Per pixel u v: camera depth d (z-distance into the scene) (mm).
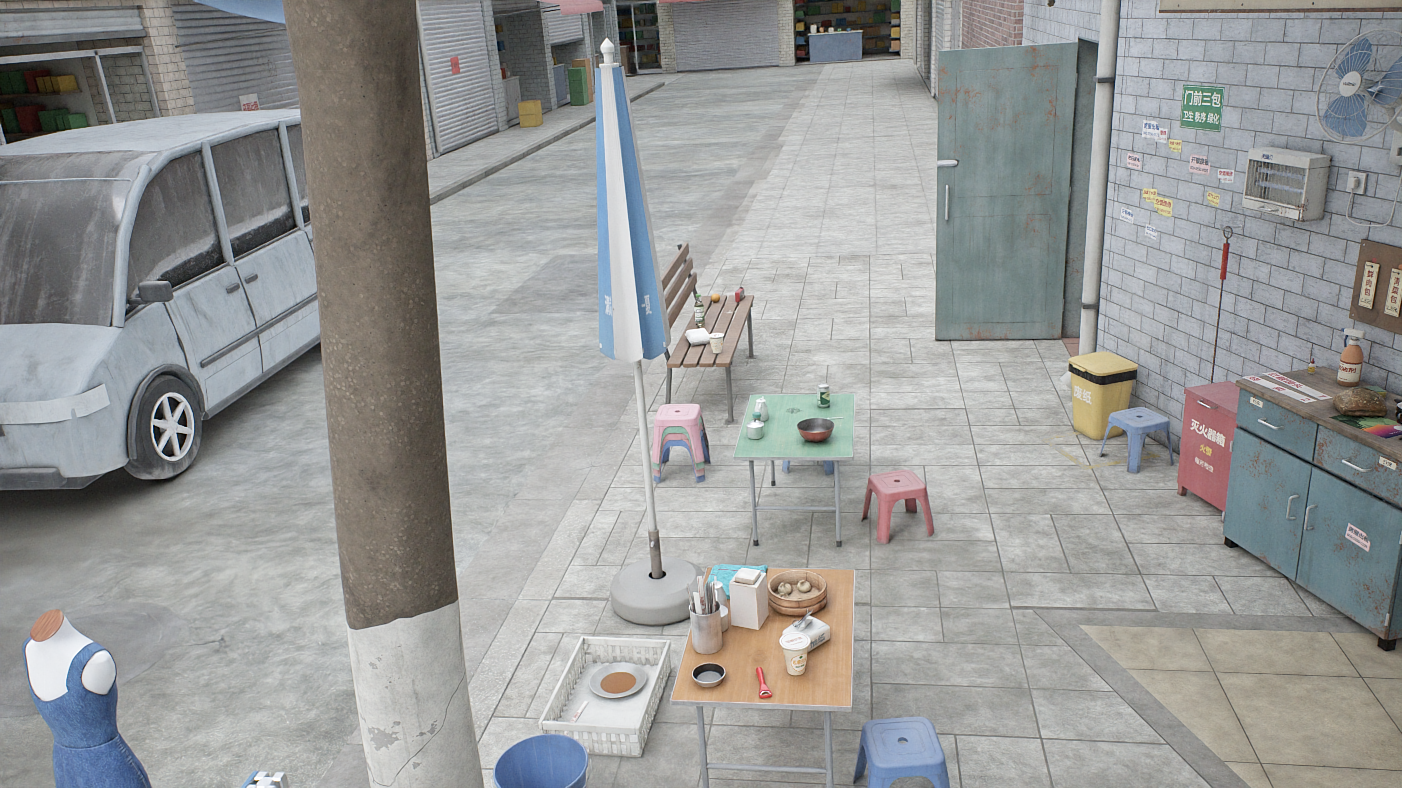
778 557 5030
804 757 3722
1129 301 6024
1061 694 3954
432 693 2589
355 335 2120
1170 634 4261
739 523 5376
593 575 4988
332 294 2096
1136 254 5900
